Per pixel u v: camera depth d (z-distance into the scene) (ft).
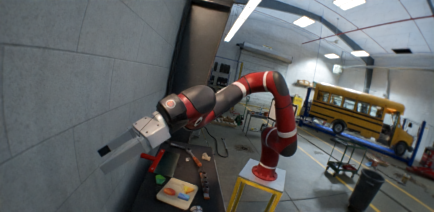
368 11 17.996
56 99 0.803
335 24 27.891
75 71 0.977
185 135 5.568
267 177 3.307
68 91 0.932
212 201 2.454
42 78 0.635
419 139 12.293
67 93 0.923
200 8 4.825
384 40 21.942
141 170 3.395
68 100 0.946
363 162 13.732
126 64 1.937
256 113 16.798
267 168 3.350
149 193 2.240
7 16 0.247
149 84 3.168
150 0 2.055
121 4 1.363
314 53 42.933
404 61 21.777
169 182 2.635
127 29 1.693
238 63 40.177
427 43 12.688
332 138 22.759
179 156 3.736
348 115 23.363
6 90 0.355
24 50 0.439
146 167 3.843
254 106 42.791
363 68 33.136
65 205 0.842
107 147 1.084
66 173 0.926
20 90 0.462
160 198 2.167
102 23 1.166
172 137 5.525
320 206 6.571
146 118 1.337
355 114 22.441
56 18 0.618
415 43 15.399
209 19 4.936
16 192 0.362
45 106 0.695
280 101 2.269
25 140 0.512
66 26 0.738
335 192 7.899
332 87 25.912
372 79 31.952
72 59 0.907
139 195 2.117
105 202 1.629
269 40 40.739
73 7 0.735
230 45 39.817
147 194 2.202
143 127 1.125
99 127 1.503
